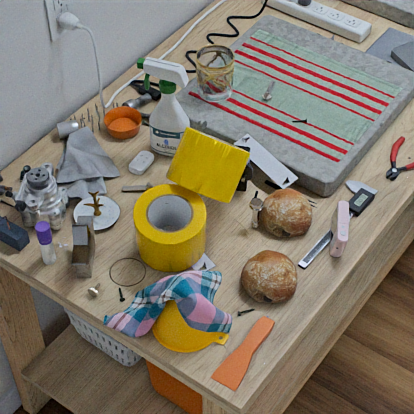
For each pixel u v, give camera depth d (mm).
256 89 1862
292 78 1886
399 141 1799
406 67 1961
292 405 2294
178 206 1585
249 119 1798
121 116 1862
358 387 2331
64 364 2124
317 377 2351
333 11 2075
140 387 2081
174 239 1508
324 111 1814
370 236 1644
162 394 2056
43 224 1535
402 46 1999
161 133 1741
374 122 1794
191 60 1990
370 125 1787
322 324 2203
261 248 1624
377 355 2398
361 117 1802
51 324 2253
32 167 1767
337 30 2055
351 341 2428
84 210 1678
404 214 2455
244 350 1461
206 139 1536
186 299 1397
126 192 1720
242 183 1704
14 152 1797
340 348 2413
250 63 1921
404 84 1875
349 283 2291
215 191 1549
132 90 1929
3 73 1659
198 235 1527
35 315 2043
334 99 1838
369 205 1697
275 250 1620
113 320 1487
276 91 1857
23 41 1665
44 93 1790
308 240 1637
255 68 1909
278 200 1624
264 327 1491
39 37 1698
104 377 2099
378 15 2116
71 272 1585
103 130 1841
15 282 1908
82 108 1888
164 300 1414
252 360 1460
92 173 1726
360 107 1822
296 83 1874
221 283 1568
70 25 1700
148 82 1683
